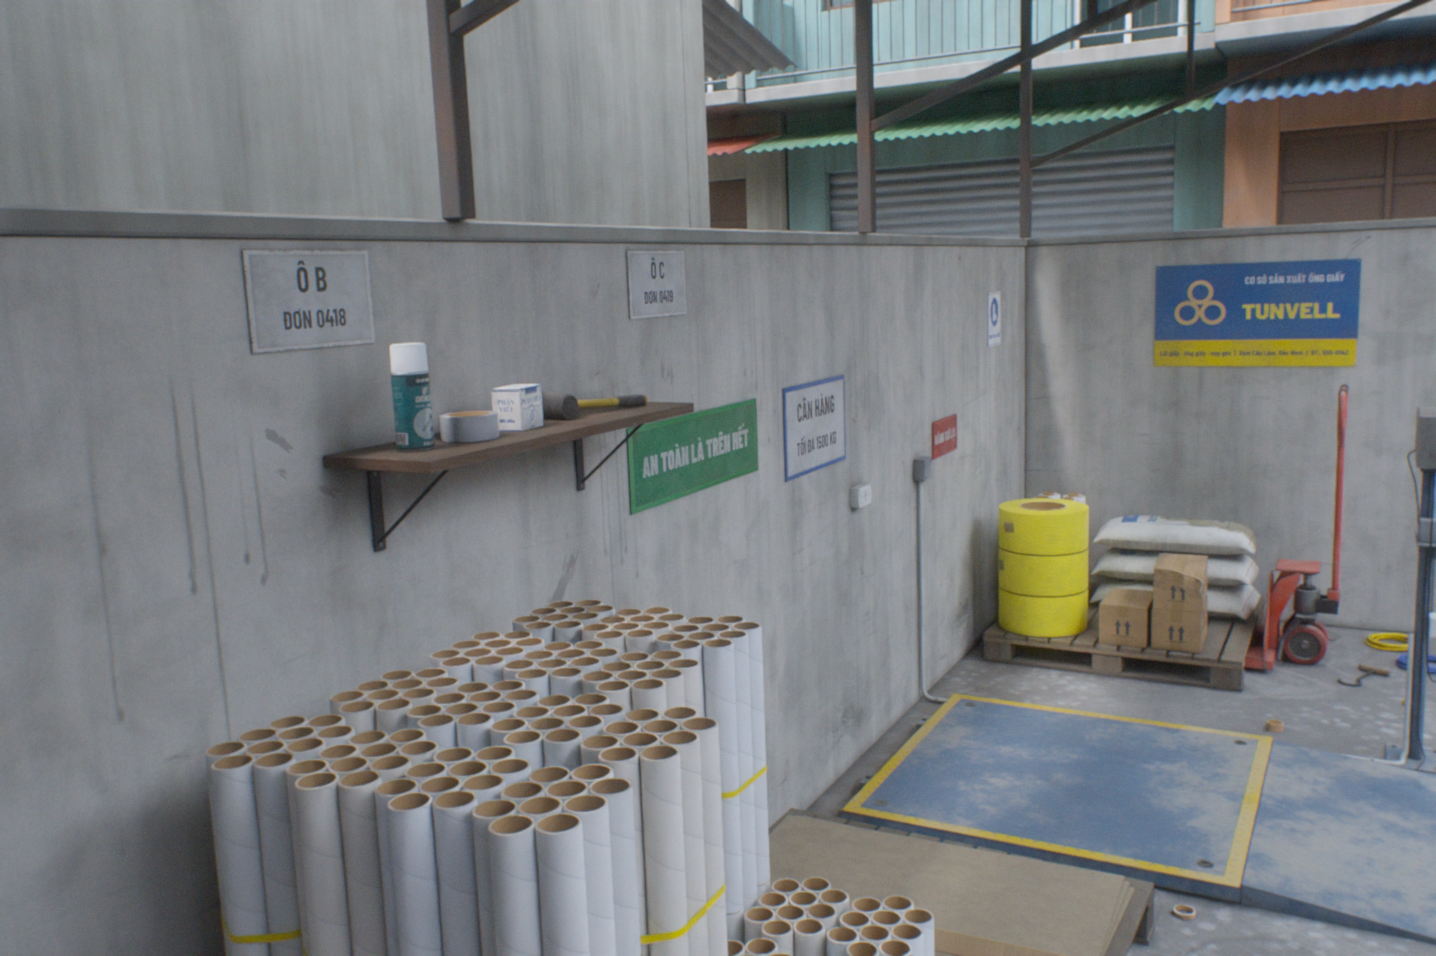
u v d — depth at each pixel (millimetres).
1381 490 5717
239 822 1702
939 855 3458
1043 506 5658
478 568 2539
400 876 1546
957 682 5309
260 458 2031
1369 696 4966
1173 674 5257
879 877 3346
